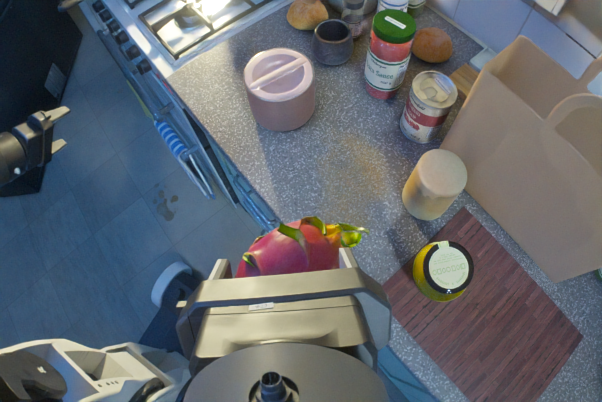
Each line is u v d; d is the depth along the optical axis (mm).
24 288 1459
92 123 1815
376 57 581
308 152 639
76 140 1777
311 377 110
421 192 513
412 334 507
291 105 583
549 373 463
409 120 603
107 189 1648
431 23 761
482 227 566
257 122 669
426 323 512
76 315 1408
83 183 1669
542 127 380
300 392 103
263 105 584
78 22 2193
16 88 1490
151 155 1710
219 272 241
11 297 1442
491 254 547
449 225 571
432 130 598
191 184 1637
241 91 700
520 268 534
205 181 1281
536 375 465
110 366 668
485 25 691
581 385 452
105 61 2001
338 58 683
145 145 1736
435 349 495
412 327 511
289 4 801
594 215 378
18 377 370
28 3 1533
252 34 764
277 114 599
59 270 1493
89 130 1797
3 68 1388
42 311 1415
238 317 172
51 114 626
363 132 651
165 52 787
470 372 477
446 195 488
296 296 184
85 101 1883
